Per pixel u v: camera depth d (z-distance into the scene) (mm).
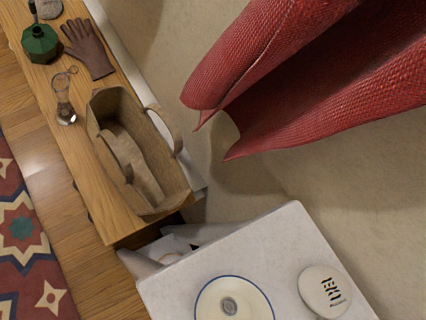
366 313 456
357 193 418
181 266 477
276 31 269
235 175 692
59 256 1222
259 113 515
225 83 373
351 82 285
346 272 472
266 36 284
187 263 478
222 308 452
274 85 463
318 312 439
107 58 955
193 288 467
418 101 229
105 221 821
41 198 1290
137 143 862
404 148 338
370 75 258
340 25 316
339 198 450
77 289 1187
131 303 1171
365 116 270
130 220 822
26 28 926
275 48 284
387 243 408
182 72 716
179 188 695
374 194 395
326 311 436
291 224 493
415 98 229
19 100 1421
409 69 223
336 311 436
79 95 929
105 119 897
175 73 749
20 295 1174
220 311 453
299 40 268
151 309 460
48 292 1176
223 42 351
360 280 479
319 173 464
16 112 1403
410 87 228
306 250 482
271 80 467
